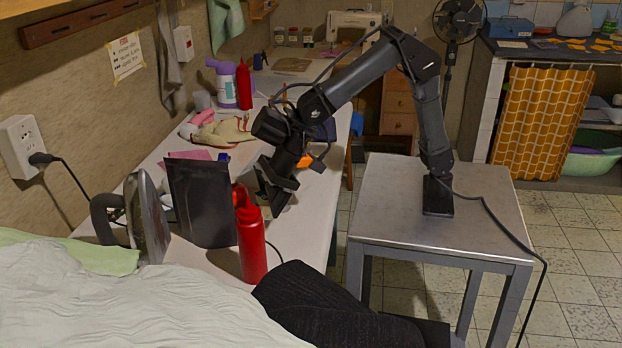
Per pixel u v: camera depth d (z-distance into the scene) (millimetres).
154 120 1474
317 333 519
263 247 865
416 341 529
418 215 1059
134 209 854
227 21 1889
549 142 2550
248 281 895
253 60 2263
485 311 1901
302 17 2905
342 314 557
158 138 1510
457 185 1175
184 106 1699
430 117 973
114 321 310
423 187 1150
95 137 1161
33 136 889
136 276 472
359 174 2932
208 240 994
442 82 2990
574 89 2329
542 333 1795
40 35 918
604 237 2325
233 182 1254
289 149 935
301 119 934
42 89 960
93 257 612
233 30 1894
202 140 1425
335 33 2618
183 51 1587
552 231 2377
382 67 887
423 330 1513
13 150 847
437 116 975
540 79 2320
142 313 323
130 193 848
